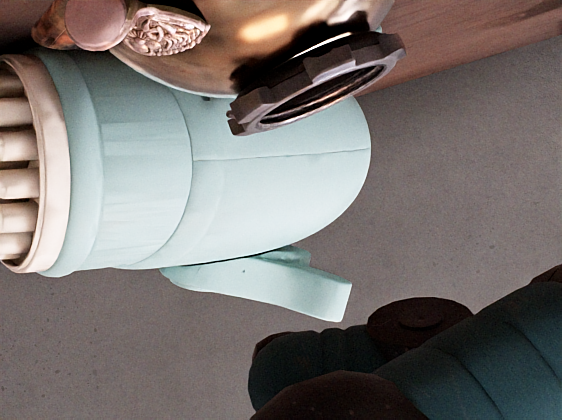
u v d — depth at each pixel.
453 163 0.778
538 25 0.732
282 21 0.282
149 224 0.498
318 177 0.528
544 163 0.771
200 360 0.786
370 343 0.169
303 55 0.289
